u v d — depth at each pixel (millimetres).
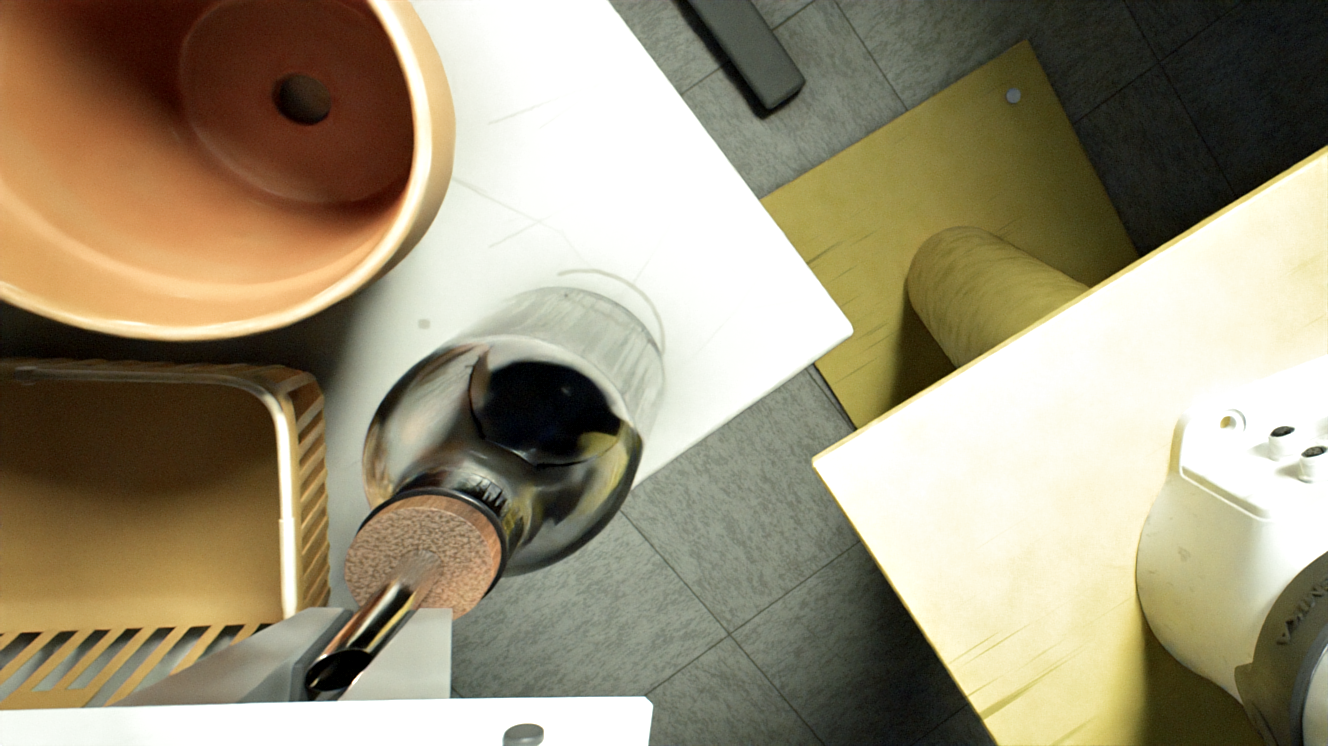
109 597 485
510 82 465
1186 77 1444
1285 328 532
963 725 1617
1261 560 461
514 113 468
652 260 491
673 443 512
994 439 520
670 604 1496
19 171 369
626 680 1511
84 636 473
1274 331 531
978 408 515
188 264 387
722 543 1488
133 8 408
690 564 1487
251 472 482
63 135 389
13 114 373
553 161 475
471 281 481
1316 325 534
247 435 478
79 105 398
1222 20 1435
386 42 445
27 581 478
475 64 462
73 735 173
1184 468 527
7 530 473
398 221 350
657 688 1521
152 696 212
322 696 514
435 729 183
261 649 238
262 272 390
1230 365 532
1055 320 512
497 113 467
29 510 472
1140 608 555
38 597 480
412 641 249
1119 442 532
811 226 1395
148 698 211
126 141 413
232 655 234
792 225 1390
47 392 463
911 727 1603
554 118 471
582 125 473
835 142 1387
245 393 474
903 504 520
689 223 490
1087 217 1454
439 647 247
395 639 250
